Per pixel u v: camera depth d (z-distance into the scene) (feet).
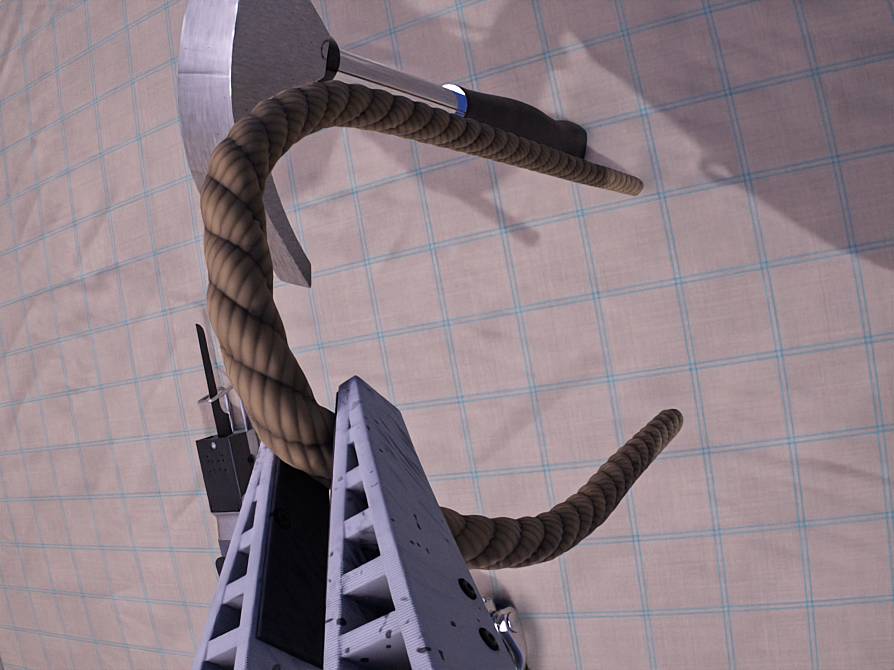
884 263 1.359
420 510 0.374
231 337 0.409
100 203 2.265
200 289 2.101
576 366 1.653
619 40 1.545
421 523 0.362
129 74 2.171
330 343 1.923
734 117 1.459
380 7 1.782
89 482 2.406
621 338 1.604
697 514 1.561
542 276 1.669
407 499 0.370
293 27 0.742
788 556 1.482
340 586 0.325
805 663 1.477
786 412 1.466
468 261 1.741
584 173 1.169
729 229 1.486
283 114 0.516
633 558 1.630
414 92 0.991
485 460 1.766
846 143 1.369
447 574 0.342
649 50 1.520
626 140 1.561
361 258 1.863
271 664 0.340
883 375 1.377
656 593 1.613
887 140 1.335
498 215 1.700
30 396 2.514
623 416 1.616
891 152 1.334
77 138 2.296
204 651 0.353
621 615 1.651
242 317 0.411
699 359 1.536
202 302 2.102
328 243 1.901
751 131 1.448
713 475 1.541
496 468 1.755
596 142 1.589
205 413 2.134
